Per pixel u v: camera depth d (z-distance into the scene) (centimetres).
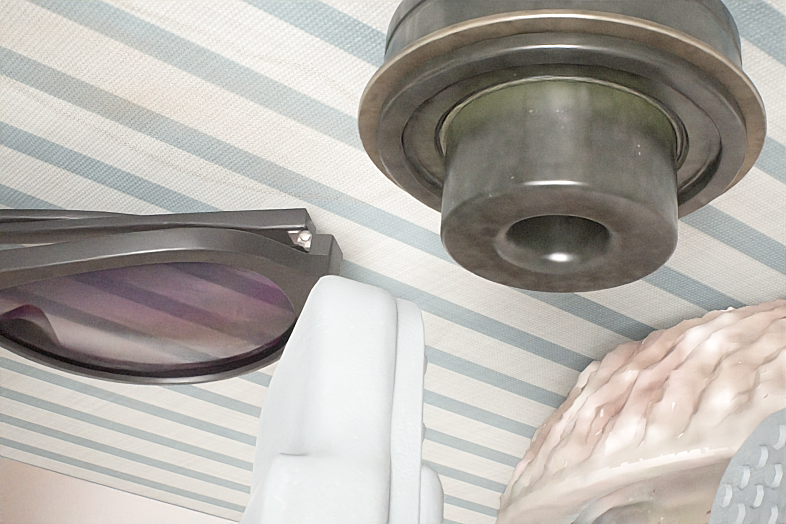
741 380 22.4
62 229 25.2
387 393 12.6
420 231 25.4
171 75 21.2
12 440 39.9
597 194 16.9
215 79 21.2
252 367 26.4
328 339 12.9
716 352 23.5
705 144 18.5
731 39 18.2
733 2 18.3
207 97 21.7
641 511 31.9
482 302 28.0
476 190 17.3
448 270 26.8
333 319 13.1
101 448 39.7
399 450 12.2
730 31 18.1
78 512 63.2
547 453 25.4
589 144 17.1
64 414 37.1
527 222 19.0
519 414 34.0
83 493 63.6
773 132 21.2
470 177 17.5
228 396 34.5
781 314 24.1
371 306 13.3
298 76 21.0
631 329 28.7
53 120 22.7
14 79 21.6
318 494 11.5
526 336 29.5
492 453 37.0
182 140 23.0
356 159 23.1
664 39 16.6
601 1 16.8
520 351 30.3
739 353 23.0
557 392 32.4
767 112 20.7
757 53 19.3
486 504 41.7
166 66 21.0
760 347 22.9
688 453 21.9
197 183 24.4
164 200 25.1
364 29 19.7
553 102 17.3
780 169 22.2
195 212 25.4
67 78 21.5
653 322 28.3
